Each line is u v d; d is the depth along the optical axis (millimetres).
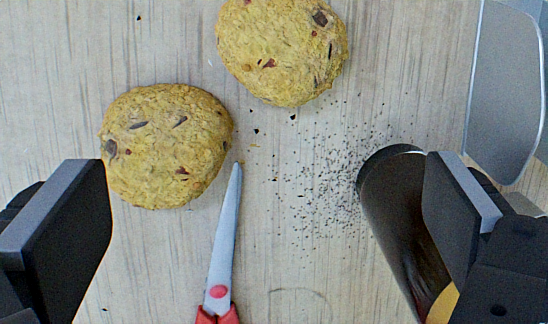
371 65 293
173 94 222
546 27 340
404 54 303
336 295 341
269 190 283
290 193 292
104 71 212
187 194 232
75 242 77
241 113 258
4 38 182
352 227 327
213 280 273
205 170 234
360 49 285
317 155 294
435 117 334
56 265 69
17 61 188
